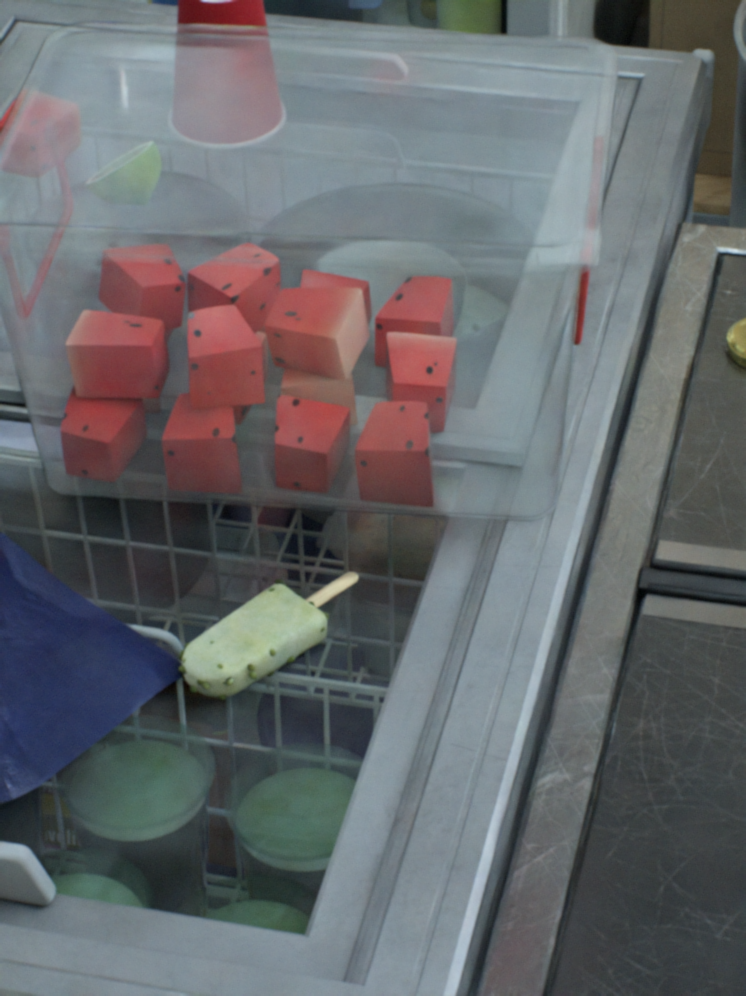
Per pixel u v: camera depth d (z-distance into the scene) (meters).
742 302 1.653
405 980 1.212
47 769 1.361
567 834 1.284
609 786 1.311
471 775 1.320
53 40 1.964
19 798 1.504
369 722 1.864
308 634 1.420
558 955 1.224
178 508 1.793
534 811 1.297
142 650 1.423
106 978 1.219
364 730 1.858
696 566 1.439
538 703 1.380
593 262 1.693
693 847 1.275
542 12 2.767
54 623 1.452
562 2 2.823
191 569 1.842
